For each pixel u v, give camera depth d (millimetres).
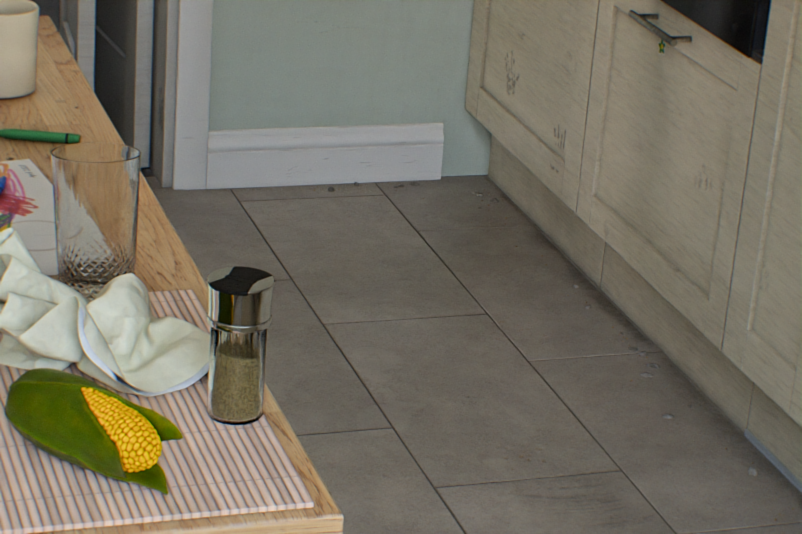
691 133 3421
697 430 3427
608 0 3682
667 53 3490
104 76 4467
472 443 3325
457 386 3514
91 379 1703
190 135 4230
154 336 1768
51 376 1563
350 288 3864
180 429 1634
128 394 1683
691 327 3590
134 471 1535
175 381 1696
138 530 1495
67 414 1538
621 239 3684
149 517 1505
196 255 3956
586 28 3778
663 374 3618
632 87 3626
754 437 3391
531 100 4065
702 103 3378
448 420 3394
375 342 3652
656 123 3544
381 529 3053
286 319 3714
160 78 4227
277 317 3720
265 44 4222
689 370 3606
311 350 3603
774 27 3125
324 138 4328
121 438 1520
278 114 4288
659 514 3158
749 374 3258
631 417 3454
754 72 3191
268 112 4279
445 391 3493
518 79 4123
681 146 3458
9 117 2295
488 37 4266
